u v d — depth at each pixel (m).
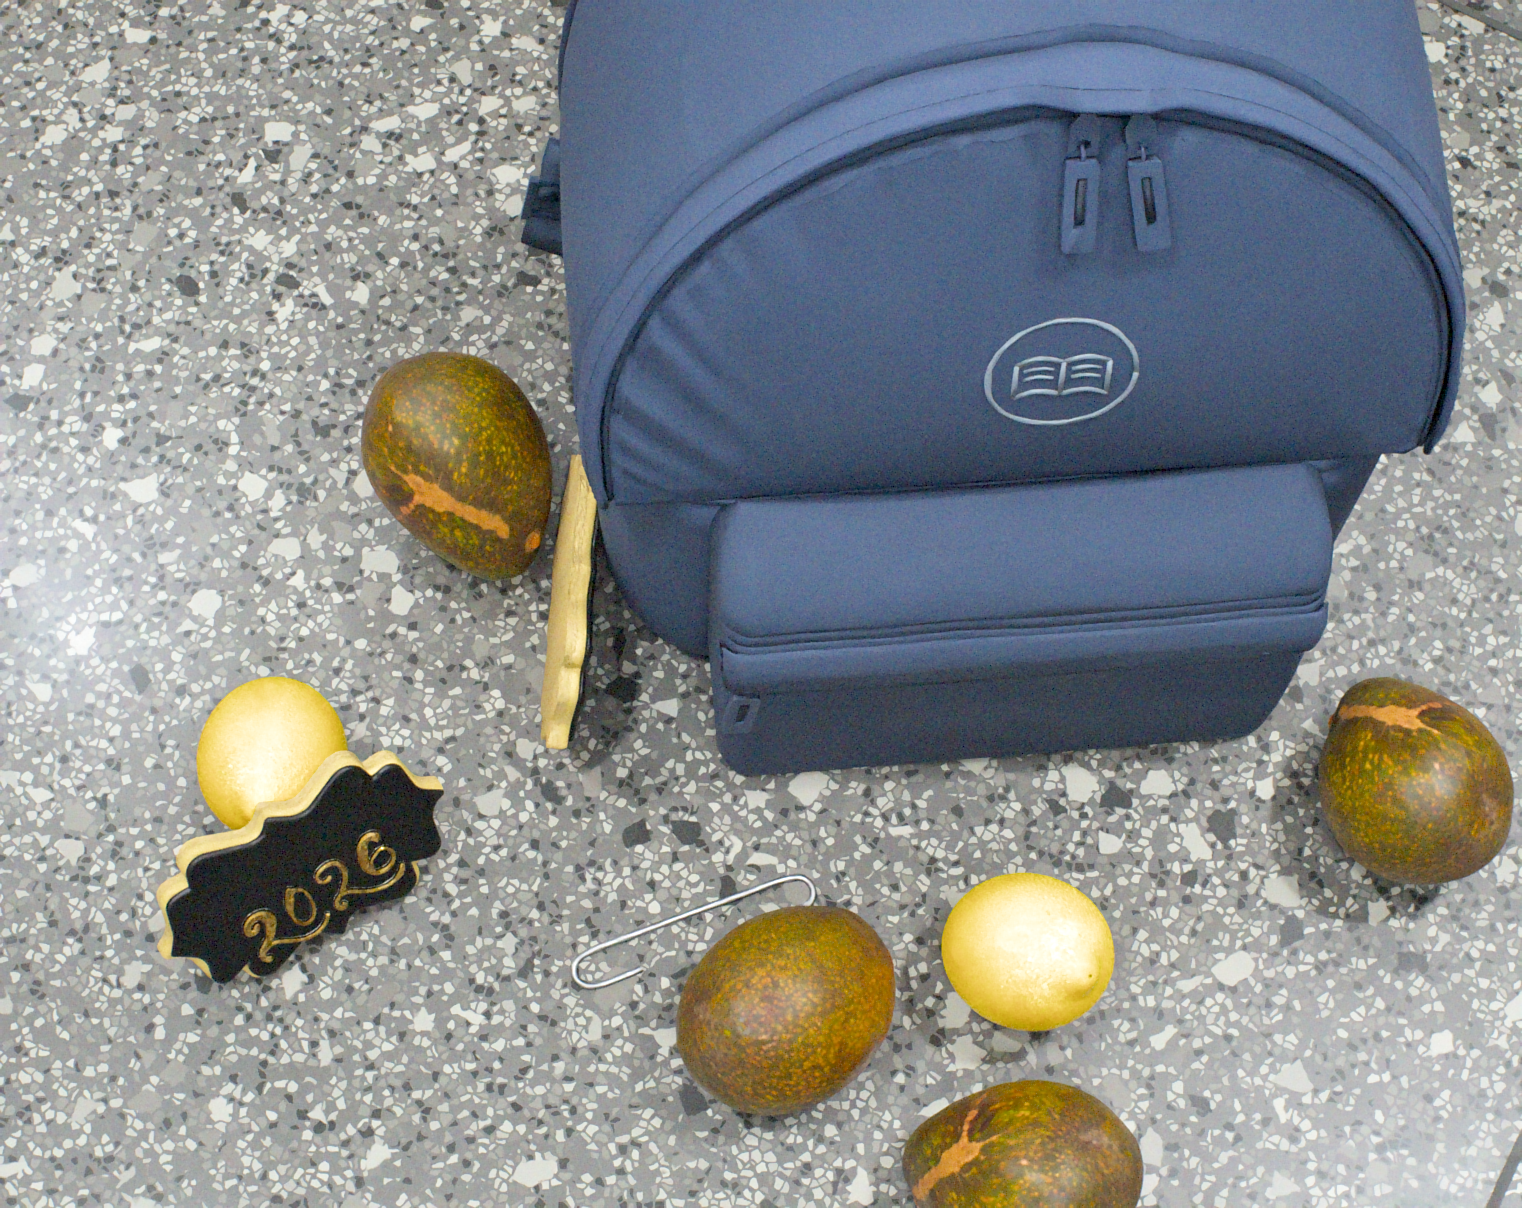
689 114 0.820
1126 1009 1.012
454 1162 0.983
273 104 1.180
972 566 0.924
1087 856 1.038
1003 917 0.959
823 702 0.977
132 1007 1.005
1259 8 0.796
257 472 1.102
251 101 1.181
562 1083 0.997
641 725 1.058
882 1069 1.001
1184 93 0.785
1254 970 1.019
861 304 0.834
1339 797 0.993
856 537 0.922
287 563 1.085
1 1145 0.981
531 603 1.079
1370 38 0.825
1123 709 1.008
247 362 1.124
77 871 1.028
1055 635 0.942
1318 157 0.813
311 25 1.199
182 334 1.130
